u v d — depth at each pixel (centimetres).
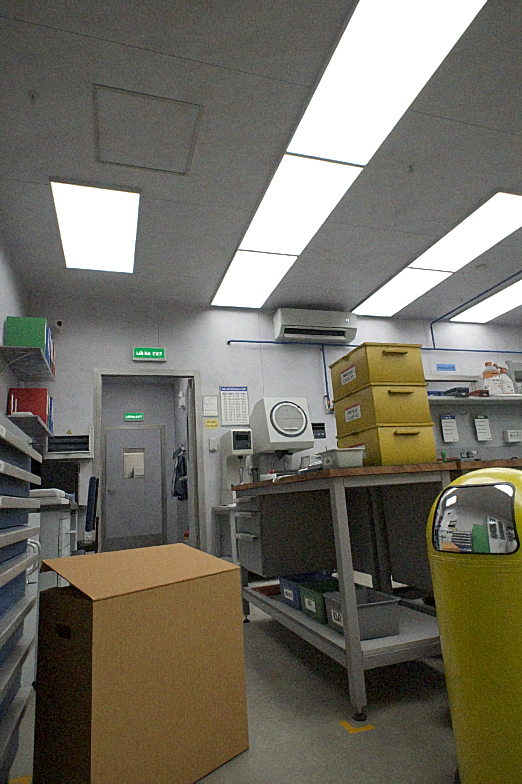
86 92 247.3
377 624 164.8
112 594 114.0
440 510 115.7
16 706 116.0
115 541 764.2
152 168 306.4
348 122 275.2
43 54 225.2
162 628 122.0
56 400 449.5
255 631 254.1
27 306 459.1
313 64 240.2
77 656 111.5
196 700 125.3
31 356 361.1
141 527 781.6
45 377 419.6
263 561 242.8
